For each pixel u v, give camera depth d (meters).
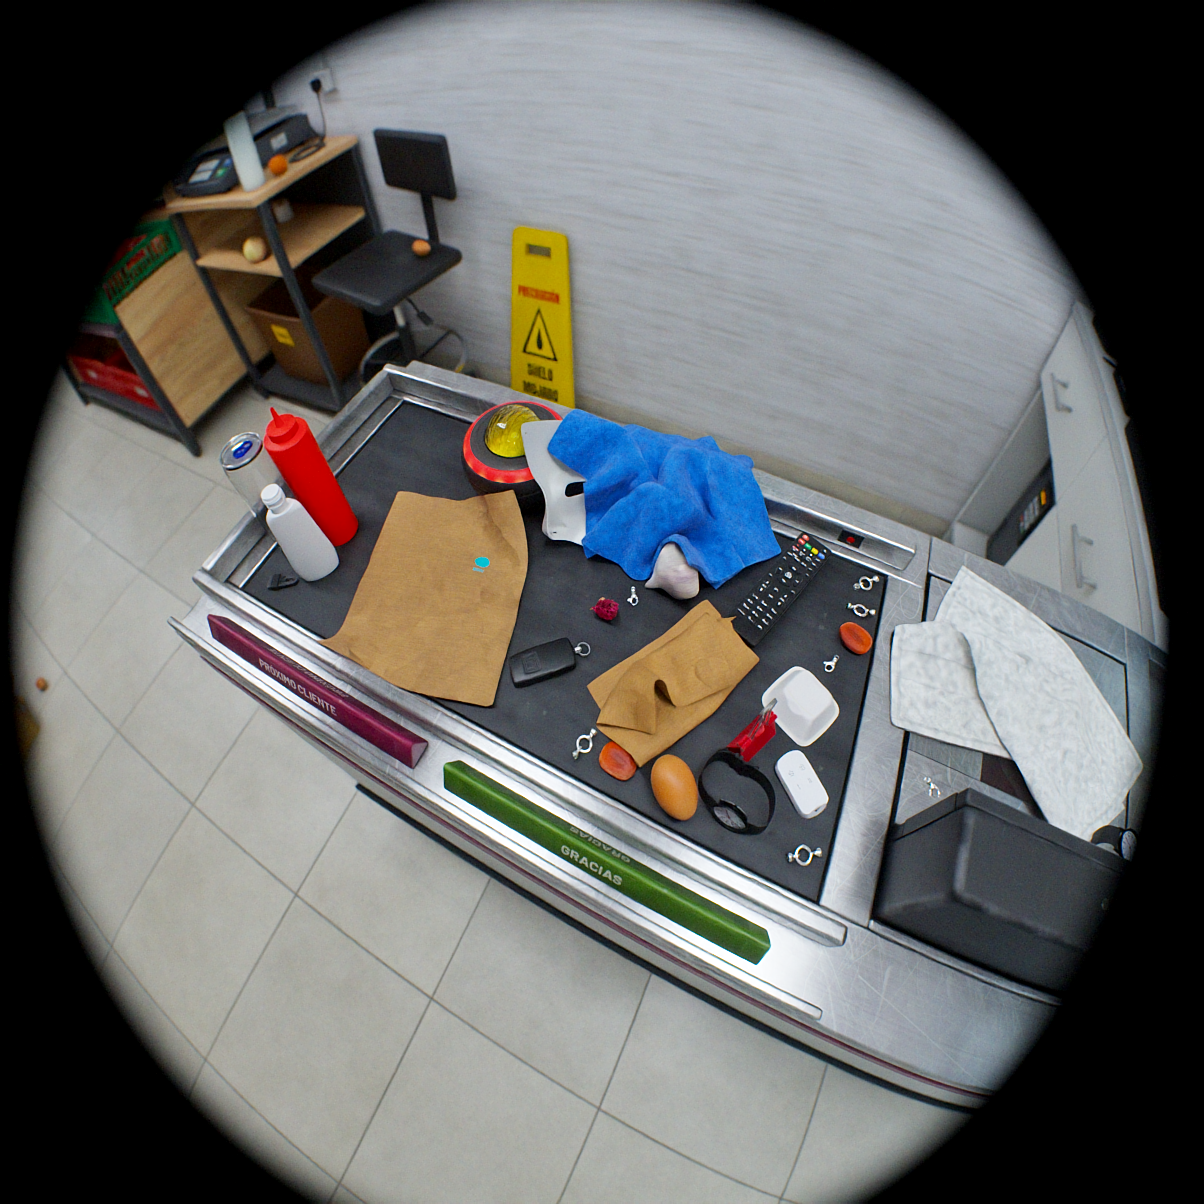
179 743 1.468
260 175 1.381
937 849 0.384
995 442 1.402
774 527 0.667
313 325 1.744
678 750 0.535
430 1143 0.998
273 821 1.352
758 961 0.427
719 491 0.642
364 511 0.714
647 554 0.620
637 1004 1.129
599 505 0.649
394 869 1.289
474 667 0.576
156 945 1.187
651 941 0.470
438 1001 1.142
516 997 1.144
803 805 0.491
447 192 1.480
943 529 1.697
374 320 2.228
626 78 1.167
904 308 1.280
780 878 0.471
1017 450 1.353
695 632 0.569
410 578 0.652
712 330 1.605
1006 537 1.440
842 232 1.221
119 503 2.005
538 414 0.682
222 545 0.646
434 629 0.611
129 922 1.211
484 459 0.644
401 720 0.558
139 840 1.324
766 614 0.586
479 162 1.510
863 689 0.559
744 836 0.491
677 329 1.659
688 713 0.540
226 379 2.093
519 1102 1.040
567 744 0.542
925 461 1.567
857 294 1.317
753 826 0.469
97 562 1.847
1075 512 0.883
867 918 0.446
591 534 0.633
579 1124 1.016
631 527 0.624
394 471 0.749
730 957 0.438
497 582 0.633
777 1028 0.827
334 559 0.657
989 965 0.411
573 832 0.472
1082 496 0.867
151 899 1.245
